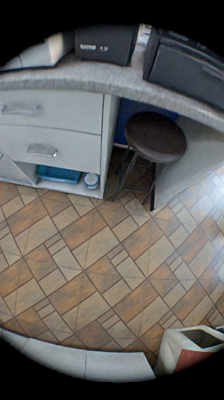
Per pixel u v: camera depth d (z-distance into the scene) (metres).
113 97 0.331
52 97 0.285
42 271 0.878
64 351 0.612
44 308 0.794
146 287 0.950
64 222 1.015
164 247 1.067
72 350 0.641
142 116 0.569
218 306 0.954
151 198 1.157
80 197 1.096
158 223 1.124
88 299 0.867
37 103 0.301
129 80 0.248
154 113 0.591
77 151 0.500
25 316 0.745
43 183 0.948
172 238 1.101
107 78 0.240
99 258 0.972
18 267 0.853
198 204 1.246
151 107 0.805
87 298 0.869
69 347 0.721
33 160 0.596
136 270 0.981
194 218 1.191
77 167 0.616
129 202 1.145
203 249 1.109
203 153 0.530
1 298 0.749
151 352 0.776
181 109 0.265
